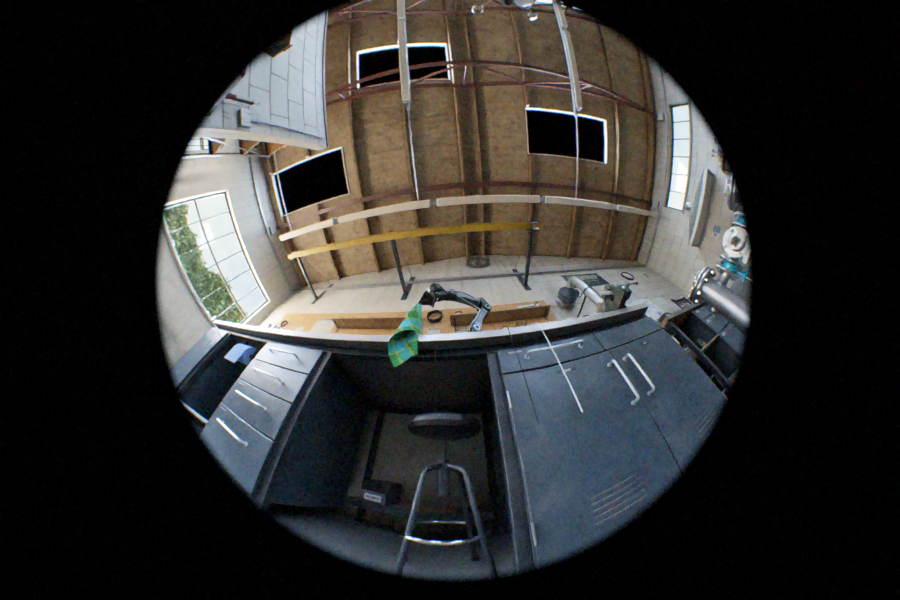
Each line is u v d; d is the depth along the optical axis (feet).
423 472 1.205
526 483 0.791
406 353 1.976
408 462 2.544
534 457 0.976
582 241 10.792
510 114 7.656
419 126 8.093
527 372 1.798
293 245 9.575
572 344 1.898
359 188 8.853
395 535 0.963
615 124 5.919
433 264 12.059
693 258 4.884
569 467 0.805
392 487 1.710
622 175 7.620
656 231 7.705
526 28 3.670
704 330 1.856
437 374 2.707
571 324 2.211
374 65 5.351
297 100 2.474
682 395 0.784
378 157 8.544
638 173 7.074
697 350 1.490
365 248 11.109
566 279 8.712
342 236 10.328
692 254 4.931
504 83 6.172
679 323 2.649
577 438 1.009
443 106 7.651
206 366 1.480
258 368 1.702
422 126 8.127
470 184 7.870
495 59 5.618
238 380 1.376
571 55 2.963
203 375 1.315
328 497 1.067
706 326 1.791
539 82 5.565
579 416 1.191
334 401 2.160
